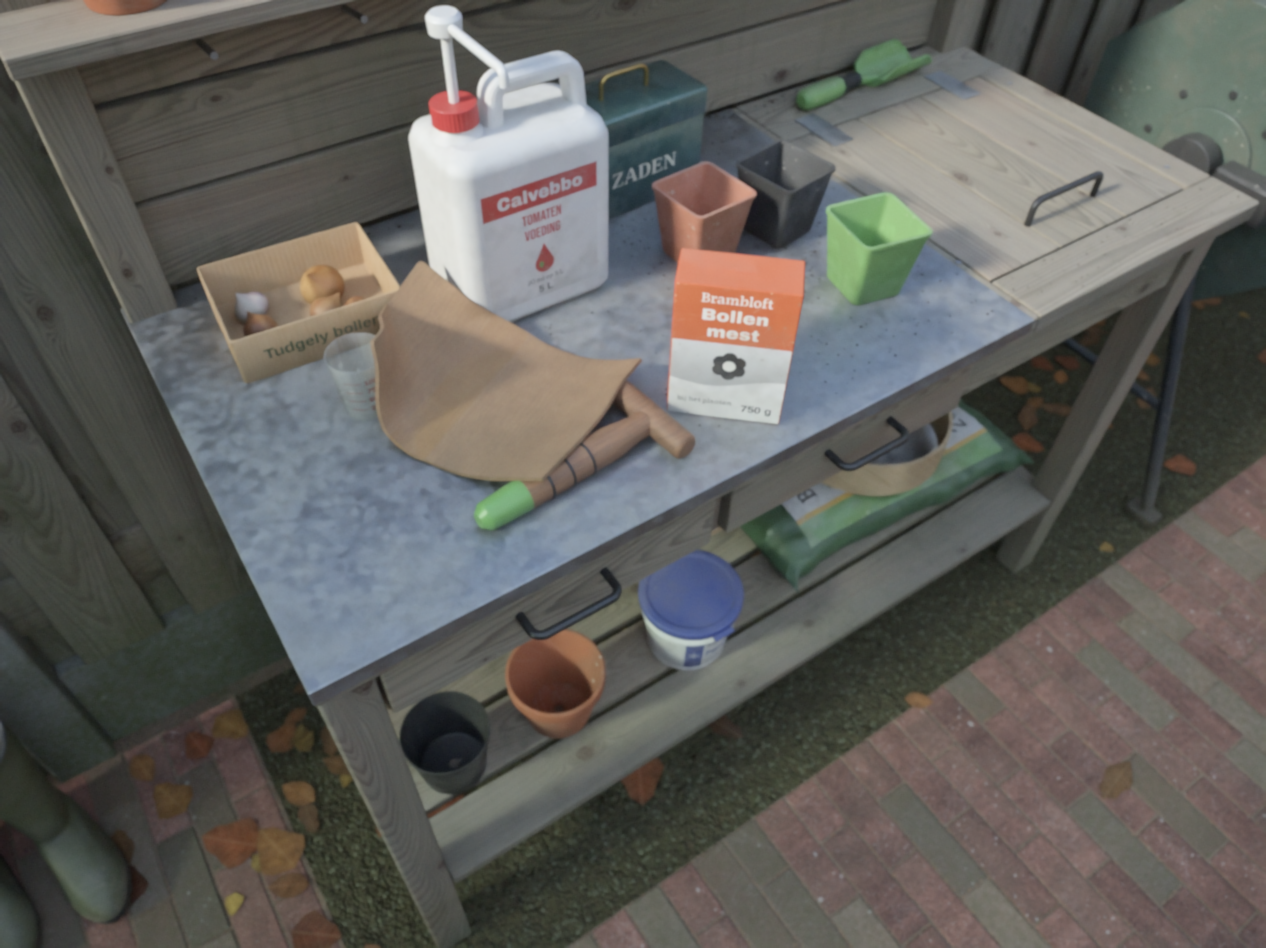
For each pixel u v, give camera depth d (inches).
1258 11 60.23
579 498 36.35
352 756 36.98
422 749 56.17
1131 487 85.02
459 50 44.68
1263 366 96.57
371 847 62.24
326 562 34.07
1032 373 94.89
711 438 38.63
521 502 34.94
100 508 54.71
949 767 66.90
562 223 40.73
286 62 40.57
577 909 60.00
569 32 47.42
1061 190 49.02
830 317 43.98
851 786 65.79
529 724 58.11
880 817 64.36
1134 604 76.49
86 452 51.82
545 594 37.09
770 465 38.56
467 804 54.68
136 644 61.93
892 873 61.98
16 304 43.31
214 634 65.60
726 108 62.58
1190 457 87.69
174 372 40.47
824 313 44.16
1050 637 74.26
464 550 34.57
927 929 59.61
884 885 61.38
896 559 67.16
